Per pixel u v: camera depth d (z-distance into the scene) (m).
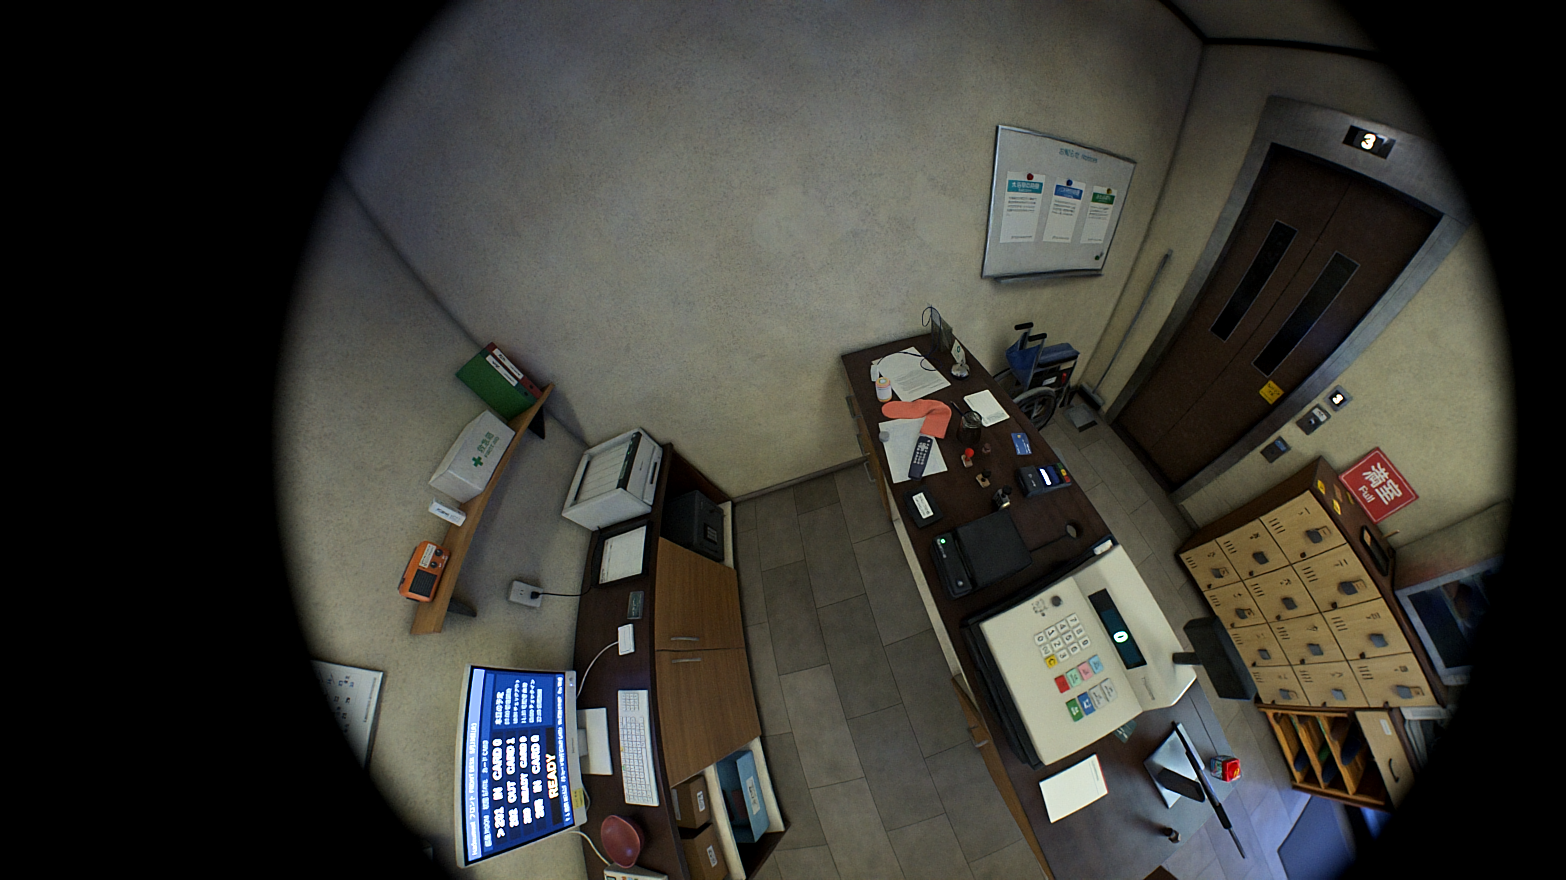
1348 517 0.356
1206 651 0.217
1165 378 1.452
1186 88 0.466
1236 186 0.563
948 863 0.507
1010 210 0.898
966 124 0.624
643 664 0.572
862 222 0.813
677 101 0.355
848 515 1.670
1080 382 2.156
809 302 0.976
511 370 0.497
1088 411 2.041
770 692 1.049
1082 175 0.816
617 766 0.350
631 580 0.745
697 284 0.758
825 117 0.526
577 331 0.643
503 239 0.324
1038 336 1.204
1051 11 0.320
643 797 0.306
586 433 0.923
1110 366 1.762
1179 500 1.430
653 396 0.976
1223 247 0.763
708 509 1.444
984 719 0.416
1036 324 1.474
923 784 0.770
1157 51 0.366
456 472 0.286
